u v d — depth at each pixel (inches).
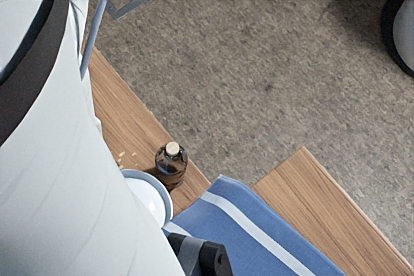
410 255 74.70
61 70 5.85
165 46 80.91
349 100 80.34
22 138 5.37
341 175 77.18
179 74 79.84
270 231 25.81
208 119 78.24
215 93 79.38
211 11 82.93
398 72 82.05
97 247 7.11
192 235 25.48
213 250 12.80
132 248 7.86
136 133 39.10
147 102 78.38
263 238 25.73
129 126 39.21
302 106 79.64
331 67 81.61
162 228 26.06
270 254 25.56
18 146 5.36
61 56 5.82
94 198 6.92
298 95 80.07
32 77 5.01
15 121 5.03
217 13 82.90
